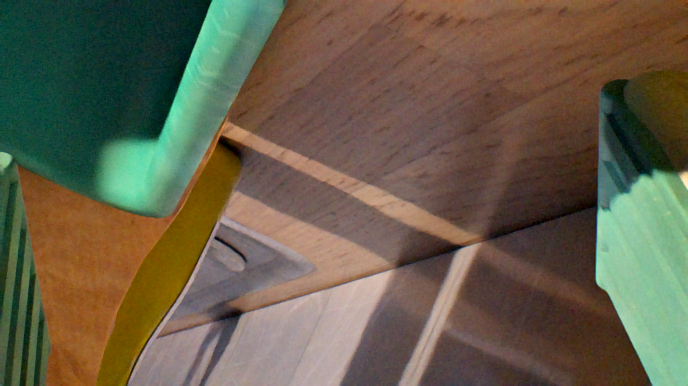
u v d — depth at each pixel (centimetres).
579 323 42.2
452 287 56.1
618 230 16.3
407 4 38.5
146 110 27.8
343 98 47.9
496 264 52.5
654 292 15.3
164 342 128.2
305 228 67.2
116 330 57.1
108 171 27.7
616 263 16.6
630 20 33.5
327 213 62.8
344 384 64.0
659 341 15.0
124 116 28.0
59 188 31.5
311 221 65.5
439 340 54.3
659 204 14.7
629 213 15.7
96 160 28.0
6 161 16.1
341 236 65.6
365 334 64.9
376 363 60.8
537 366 43.6
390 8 39.3
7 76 28.3
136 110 27.9
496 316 49.6
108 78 28.4
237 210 70.1
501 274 51.4
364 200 58.2
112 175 27.7
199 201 58.4
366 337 64.5
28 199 31.5
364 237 63.8
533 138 43.4
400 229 59.9
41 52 28.4
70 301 31.0
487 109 42.9
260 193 64.9
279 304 87.4
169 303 58.1
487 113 43.2
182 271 58.1
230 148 60.1
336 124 50.7
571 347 41.9
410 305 60.4
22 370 15.2
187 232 58.1
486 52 39.1
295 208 64.6
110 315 30.9
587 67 37.0
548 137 42.8
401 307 61.6
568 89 38.9
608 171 16.3
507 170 47.1
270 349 83.1
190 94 18.7
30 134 28.2
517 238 51.7
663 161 15.0
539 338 44.7
